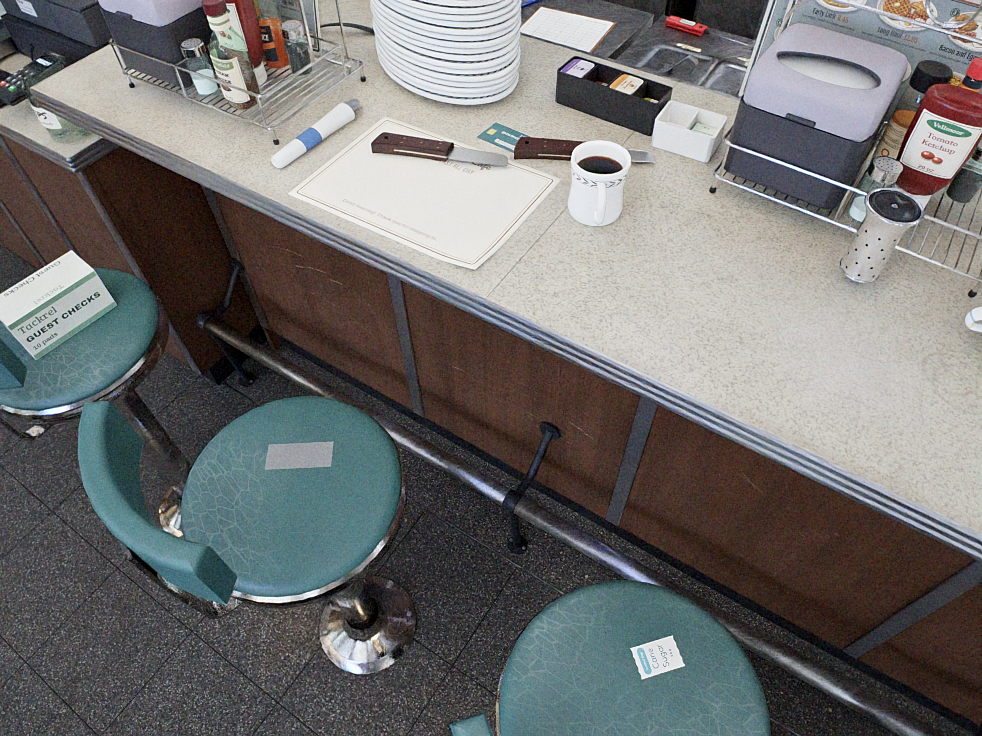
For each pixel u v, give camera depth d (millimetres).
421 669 1630
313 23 1176
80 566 1798
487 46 1069
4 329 1292
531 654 913
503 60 1100
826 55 880
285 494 1065
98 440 865
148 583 1768
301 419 1151
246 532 1025
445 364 1642
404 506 1099
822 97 829
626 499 1587
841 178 885
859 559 1251
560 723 857
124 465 913
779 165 924
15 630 1692
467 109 1170
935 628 1263
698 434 1268
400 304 1549
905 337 841
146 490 1938
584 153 955
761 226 972
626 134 1117
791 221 978
